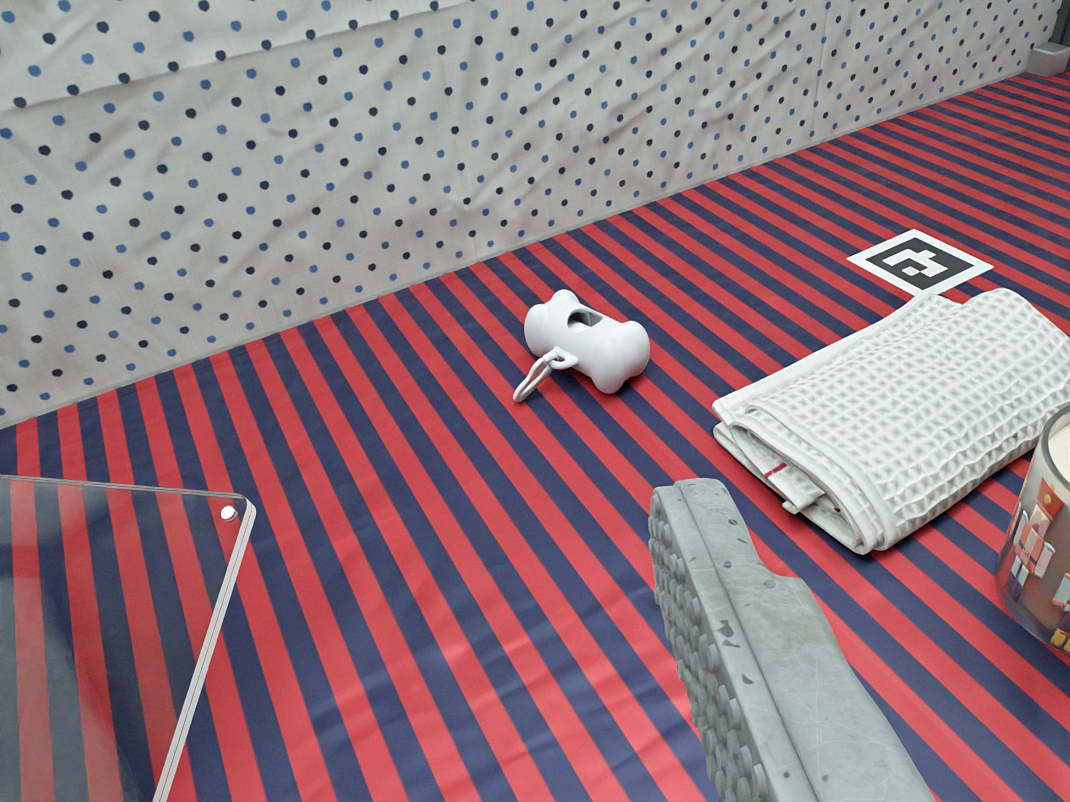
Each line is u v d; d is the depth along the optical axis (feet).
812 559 1.416
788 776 0.240
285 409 1.862
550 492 1.592
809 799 0.232
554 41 2.039
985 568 1.371
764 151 2.583
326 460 1.719
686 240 2.282
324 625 1.400
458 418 1.785
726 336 1.926
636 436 1.692
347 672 1.326
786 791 0.235
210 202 1.849
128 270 1.843
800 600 0.309
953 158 2.519
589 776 1.163
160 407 1.909
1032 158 2.473
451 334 2.032
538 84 2.082
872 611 1.327
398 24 1.836
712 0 2.194
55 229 1.726
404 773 1.190
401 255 2.159
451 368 1.925
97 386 1.955
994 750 1.141
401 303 2.162
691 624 0.341
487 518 1.554
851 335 1.795
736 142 2.507
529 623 1.367
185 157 1.772
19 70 1.548
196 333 2.002
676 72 2.263
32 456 1.813
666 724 1.212
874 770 0.236
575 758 1.184
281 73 1.774
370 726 1.251
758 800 0.253
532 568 1.454
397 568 1.481
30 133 1.611
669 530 0.370
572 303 1.845
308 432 1.793
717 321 1.975
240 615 1.432
